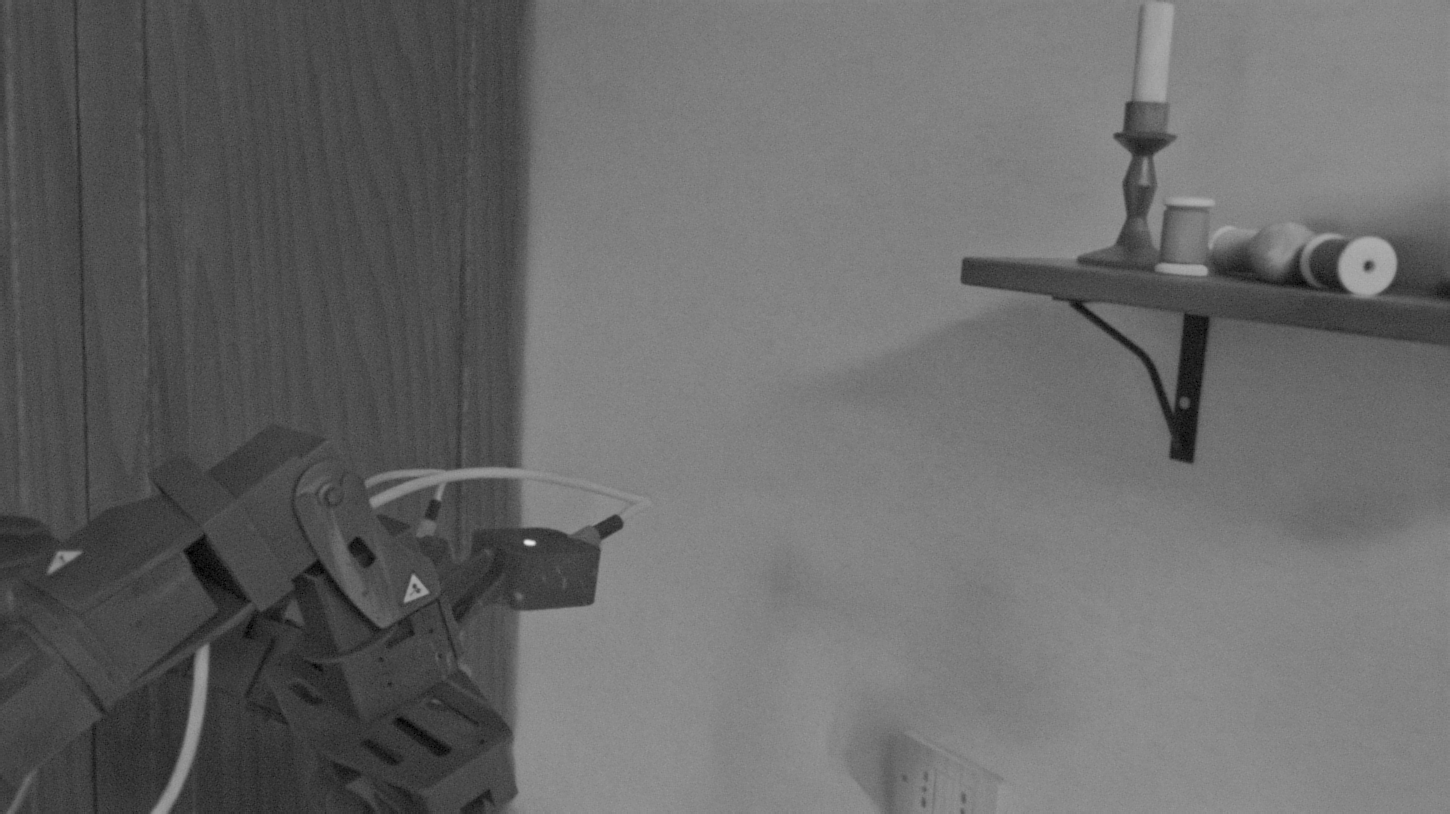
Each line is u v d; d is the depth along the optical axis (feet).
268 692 2.459
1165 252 2.530
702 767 4.749
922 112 3.657
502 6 5.458
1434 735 2.568
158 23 4.800
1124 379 3.136
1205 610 2.982
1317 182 2.712
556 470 5.580
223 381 5.103
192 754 1.698
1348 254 2.202
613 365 5.139
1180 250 2.509
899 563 3.824
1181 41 2.962
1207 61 2.910
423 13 5.292
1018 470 3.427
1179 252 2.510
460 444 5.677
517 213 5.769
